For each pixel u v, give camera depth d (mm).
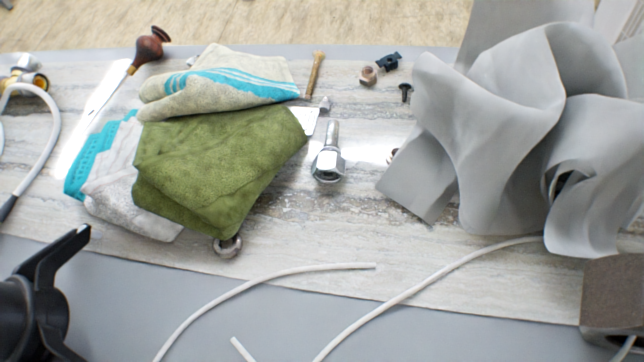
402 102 392
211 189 319
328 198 352
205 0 2047
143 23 2044
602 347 259
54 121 455
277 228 346
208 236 353
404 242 321
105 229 375
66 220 388
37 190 416
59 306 289
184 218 327
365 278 312
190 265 341
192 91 335
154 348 312
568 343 265
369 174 358
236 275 330
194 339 311
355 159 368
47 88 497
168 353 308
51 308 282
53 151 442
